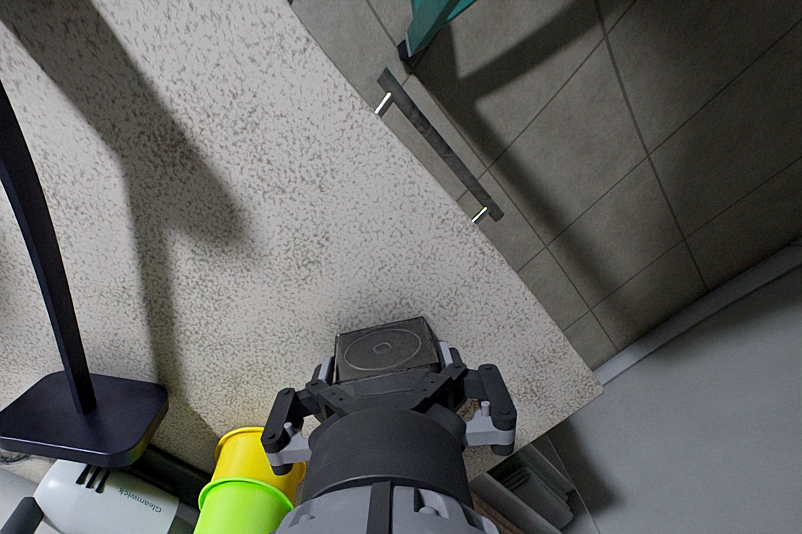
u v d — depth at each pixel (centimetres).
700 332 111.5
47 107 21.8
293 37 19.6
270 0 18.8
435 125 88.9
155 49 20.1
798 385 89.0
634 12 77.9
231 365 34.2
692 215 100.8
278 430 21.1
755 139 91.4
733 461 89.7
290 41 19.7
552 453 125.1
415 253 27.4
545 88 83.9
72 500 34.0
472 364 33.6
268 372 34.7
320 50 19.9
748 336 101.5
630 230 103.3
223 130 22.3
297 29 19.4
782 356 94.0
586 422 129.1
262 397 36.5
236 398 36.6
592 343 128.4
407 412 16.1
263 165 23.6
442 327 31.4
